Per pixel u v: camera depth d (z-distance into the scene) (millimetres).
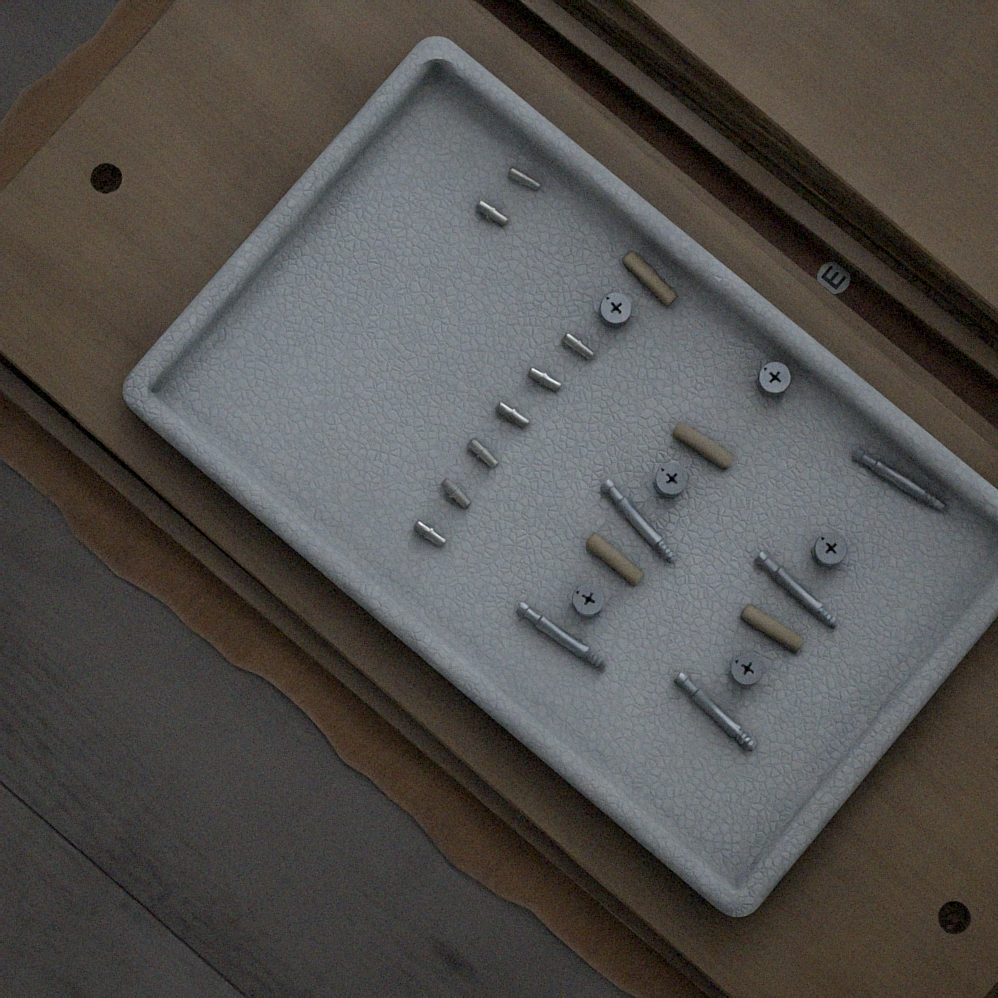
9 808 1112
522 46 1132
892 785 1074
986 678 1080
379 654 1082
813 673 1068
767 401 1083
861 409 1067
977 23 1100
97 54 1151
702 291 1086
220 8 1118
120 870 1109
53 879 1108
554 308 1088
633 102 1145
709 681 1068
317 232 1093
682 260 1075
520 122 1082
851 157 1092
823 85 1097
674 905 1068
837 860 1070
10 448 1129
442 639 1065
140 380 1067
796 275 1118
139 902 1107
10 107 1152
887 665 1069
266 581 1086
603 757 1064
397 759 1111
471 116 1099
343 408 1083
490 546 1075
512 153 1097
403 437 1081
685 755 1064
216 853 1109
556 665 1069
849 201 1110
